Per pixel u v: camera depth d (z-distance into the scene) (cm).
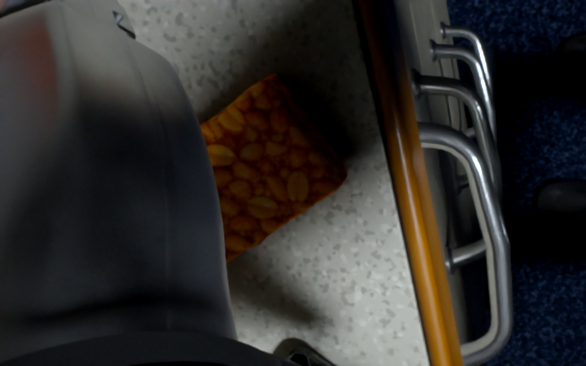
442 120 60.0
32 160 8.6
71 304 7.6
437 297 23.4
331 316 24.4
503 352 121.8
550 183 108.9
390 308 23.7
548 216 110.4
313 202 21.6
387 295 23.5
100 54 10.6
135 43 12.2
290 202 21.7
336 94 21.7
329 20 21.0
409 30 46.1
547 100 106.3
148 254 8.6
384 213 22.6
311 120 21.7
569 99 105.4
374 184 22.4
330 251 23.5
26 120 9.1
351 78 21.4
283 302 24.7
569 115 106.2
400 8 43.1
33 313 7.5
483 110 42.9
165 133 10.2
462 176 62.2
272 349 25.4
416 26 50.9
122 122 9.5
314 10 21.1
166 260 8.8
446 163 57.5
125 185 8.8
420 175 23.6
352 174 22.5
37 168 8.5
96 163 8.7
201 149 11.0
